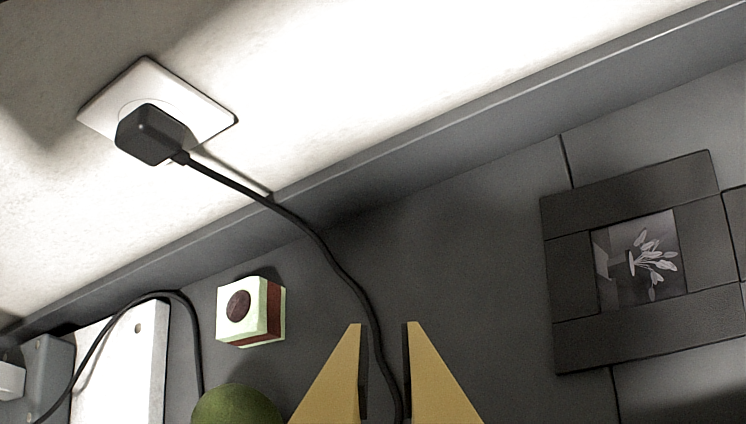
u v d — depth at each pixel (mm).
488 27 369
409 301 465
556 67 391
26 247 581
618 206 387
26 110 402
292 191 498
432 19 362
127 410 582
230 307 525
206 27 356
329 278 522
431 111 439
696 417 310
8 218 530
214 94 409
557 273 396
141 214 538
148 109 390
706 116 375
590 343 363
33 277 644
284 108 428
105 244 584
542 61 397
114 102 393
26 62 361
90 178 484
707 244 340
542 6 354
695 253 343
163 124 398
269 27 361
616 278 372
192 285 632
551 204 418
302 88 411
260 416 447
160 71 375
